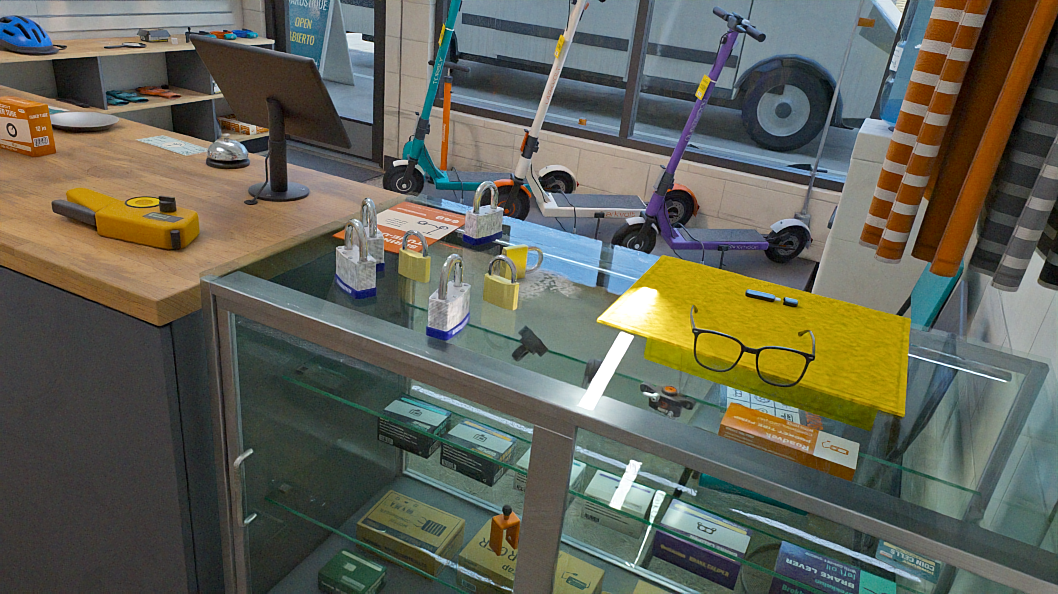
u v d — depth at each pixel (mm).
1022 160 701
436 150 4590
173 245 1141
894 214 730
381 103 4693
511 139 4340
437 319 918
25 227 1173
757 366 906
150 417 1105
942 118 687
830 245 2570
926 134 696
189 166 1526
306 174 1561
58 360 1160
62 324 1122
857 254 2541
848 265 2565
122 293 1030
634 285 1129
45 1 3784
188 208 1317
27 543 1415
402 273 1083
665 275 1177
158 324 1020
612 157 4106
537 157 4306
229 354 1064
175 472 1126
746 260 3727
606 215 3756
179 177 1459
